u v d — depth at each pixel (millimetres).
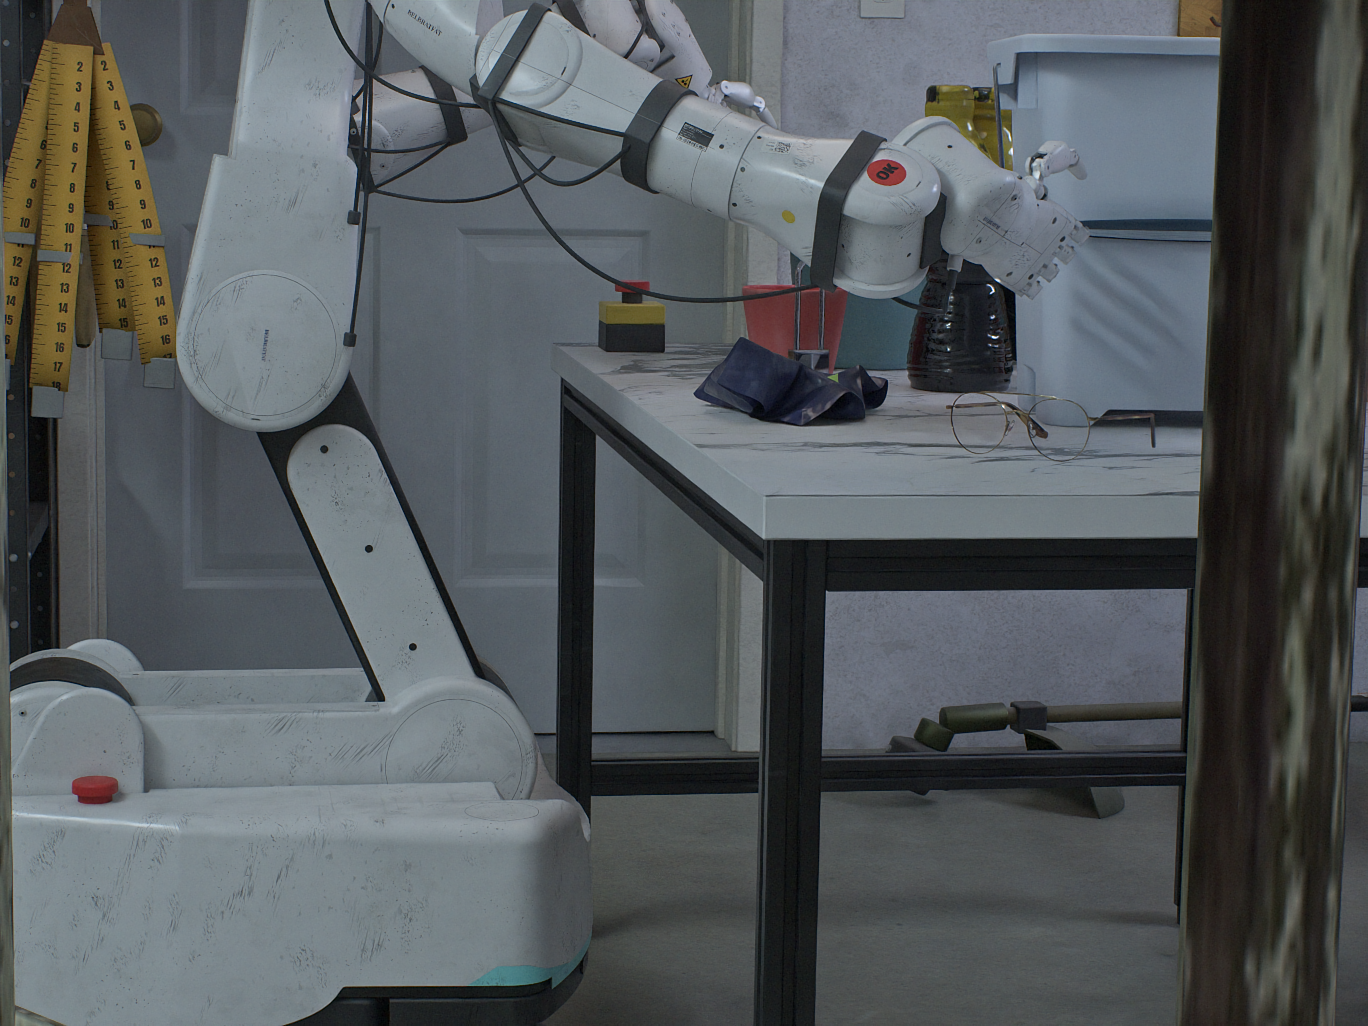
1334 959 478
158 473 4357
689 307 4441
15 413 3767
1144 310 2455
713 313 4448
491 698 2578
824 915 3529
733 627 4425
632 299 3217
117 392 4331
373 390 4393
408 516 2588
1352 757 4483
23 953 2440
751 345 2461
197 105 4296
